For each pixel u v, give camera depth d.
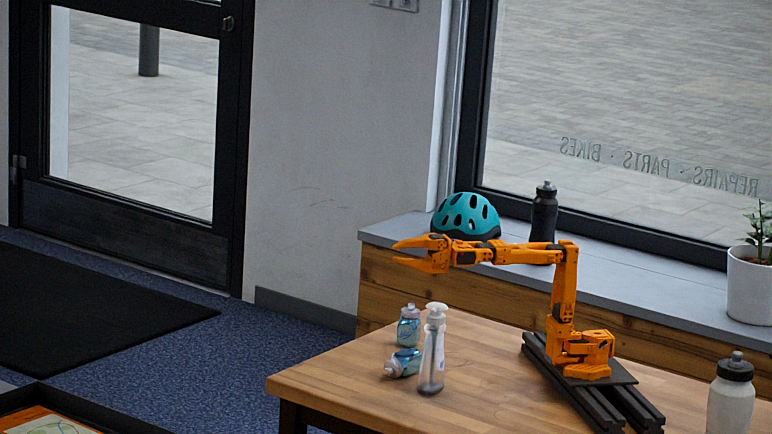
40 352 5.111
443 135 5.153
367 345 3.323
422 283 4.884
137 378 4.984
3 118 6.182
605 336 3.124
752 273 4.343
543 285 4.634
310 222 5.452
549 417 3.042
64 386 4.890
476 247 3.022
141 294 5.660
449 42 5.072
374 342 3.342
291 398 3.107
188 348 5.239
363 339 3.353
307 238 5.473
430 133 5.111
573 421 3.031
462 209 4.829
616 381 3.104
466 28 5.133
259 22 5.401
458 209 4.830
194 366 5.102
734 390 2.715
